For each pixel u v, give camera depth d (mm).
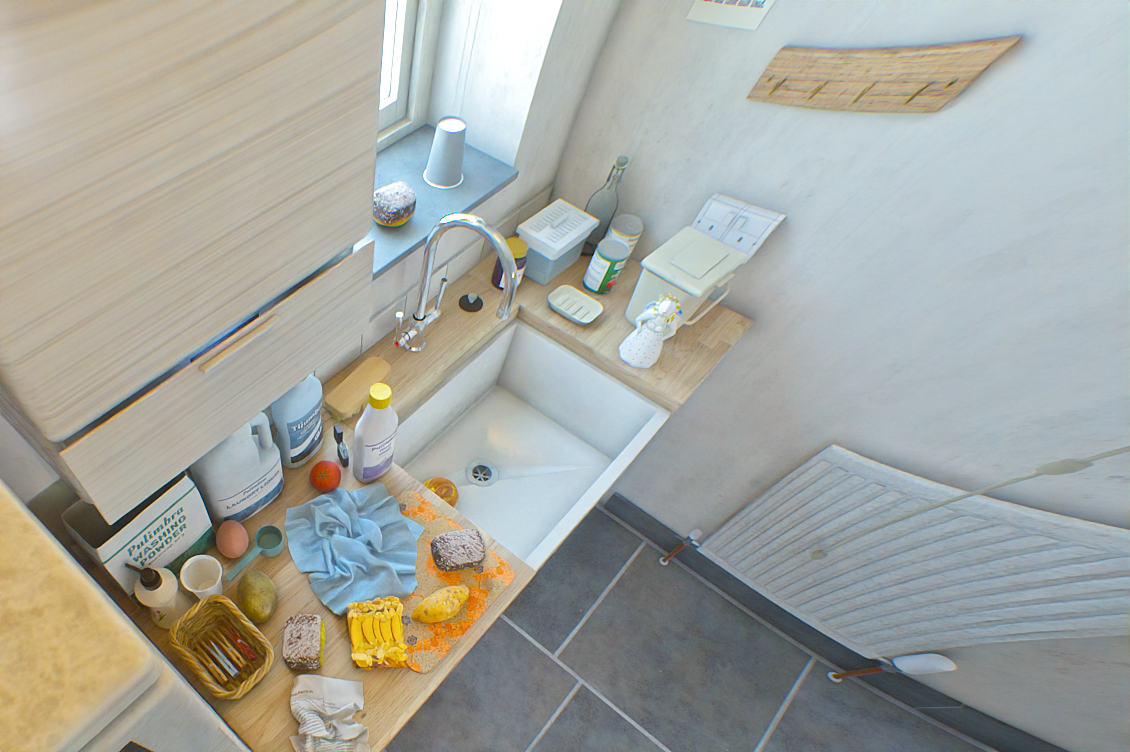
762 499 1655
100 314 431
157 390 526
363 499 1146
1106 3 1075
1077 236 1167
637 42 1282
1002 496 1411
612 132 1388
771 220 1274
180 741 242
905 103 1117
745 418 1602
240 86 399
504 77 1238
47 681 171
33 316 393
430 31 1259
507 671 1911
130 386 499
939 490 1388
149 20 340
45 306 395
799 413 1499
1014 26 1097
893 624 1666
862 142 1186
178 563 1046
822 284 1312
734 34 1203
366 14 443
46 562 189
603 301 1451
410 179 1313
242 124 418
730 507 1822
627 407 1396
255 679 910
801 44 1171
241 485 1034
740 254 1284
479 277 1487
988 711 1788
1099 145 1121
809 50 1163
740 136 1256
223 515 1087
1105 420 1286
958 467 1405
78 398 466
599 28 1266
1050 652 1603
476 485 1497
